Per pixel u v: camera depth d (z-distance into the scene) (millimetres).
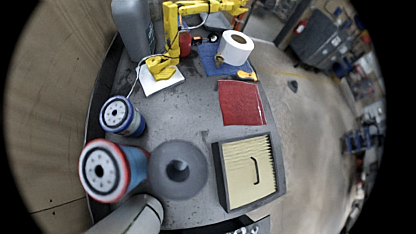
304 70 2096
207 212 283
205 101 411
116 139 332
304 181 1143
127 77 417
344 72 1930
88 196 177
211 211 285
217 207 291
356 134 993
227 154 287
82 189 185
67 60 171
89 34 236
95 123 281
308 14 1108
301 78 1929
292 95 1673
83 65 241
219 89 433
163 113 380
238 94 436
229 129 384
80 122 238
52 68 127
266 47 2095
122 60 447
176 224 259
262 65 1817
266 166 295
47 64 109
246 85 457
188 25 587
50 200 77
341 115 1856
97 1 210
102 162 145
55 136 142
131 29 290
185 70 451
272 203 1031
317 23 1025
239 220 354
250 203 236
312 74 2137
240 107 417
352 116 2077
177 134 361
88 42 242
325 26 888
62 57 151
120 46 437
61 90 165
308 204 993
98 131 293
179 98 405
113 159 144
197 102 406
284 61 2024
